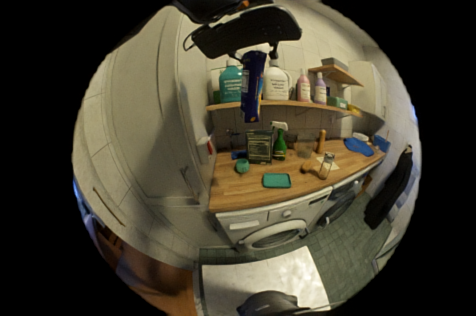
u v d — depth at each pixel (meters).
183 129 0.274
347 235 0.686
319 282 0.120
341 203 0.540
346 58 0.451
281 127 0.541
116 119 0.184
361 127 0.951
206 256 0.777
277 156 0.621
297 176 0.496
